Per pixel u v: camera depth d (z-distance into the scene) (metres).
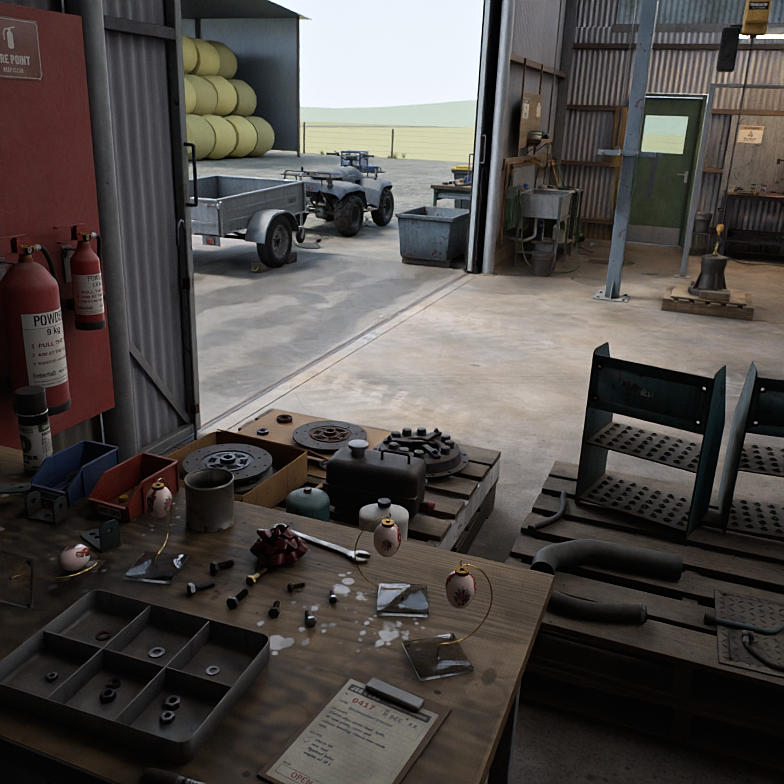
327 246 10.295
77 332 2.913
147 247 3.643
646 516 2.841
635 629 2.245
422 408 4.699
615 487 3.059
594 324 6.816
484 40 8.012
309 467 3.180
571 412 4.726
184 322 3.957
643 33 7.039
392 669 1.208
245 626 1.296
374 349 5.846
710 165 10.975
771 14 10.195
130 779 0.993
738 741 2.206
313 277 8.322
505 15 7.903
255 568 1.461
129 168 3.442
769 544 2.734
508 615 1.351
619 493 3.010
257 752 1.042
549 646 2.349
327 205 11.696
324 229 11.792
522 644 1.277
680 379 2.607
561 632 2.248
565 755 2.163
